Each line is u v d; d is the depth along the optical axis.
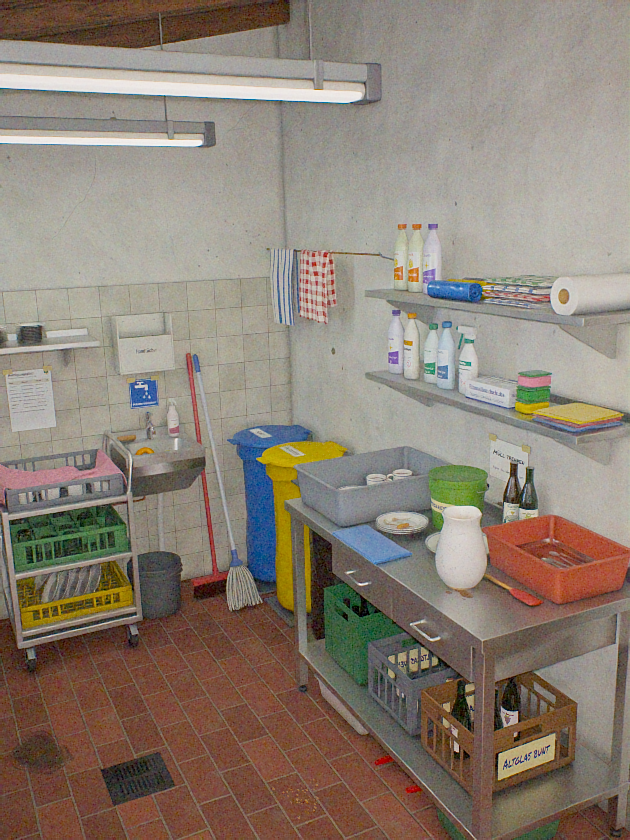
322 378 4.284
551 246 2.644
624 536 2.522
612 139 2.368
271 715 3.341
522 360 2.842
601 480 2.578
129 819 2.783
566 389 2.666
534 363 2.788
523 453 2.896
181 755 3.106
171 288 4.251
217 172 4.240
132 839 2.693
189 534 4.584
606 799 2.750
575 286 2.241
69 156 3.912
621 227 2.378
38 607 3.697
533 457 2.855
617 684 2.541
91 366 4.155
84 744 3.189
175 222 4.197
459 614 2.335
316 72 2.062
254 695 3.484
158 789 2.920
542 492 2.837
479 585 2.515
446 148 3.076
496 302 2.595
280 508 4.043
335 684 3.188
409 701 2.824
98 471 3.849
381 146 3.481
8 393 4.004
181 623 4.127
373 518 3.064
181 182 4.169
